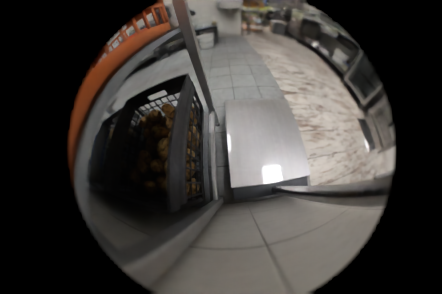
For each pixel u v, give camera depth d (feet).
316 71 2.846
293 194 0.814
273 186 1.464
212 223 0.735
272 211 0.891
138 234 0.326
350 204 0.227
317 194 0.489
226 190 1.681
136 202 0.517
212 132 1.496
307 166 1.473
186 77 0.862
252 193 1.483
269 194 1.458
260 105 1.891
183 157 0.786
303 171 1.455
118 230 0.252
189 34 0.478
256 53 3.198
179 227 0.356
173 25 2.225
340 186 0.330
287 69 2.742
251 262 0.245
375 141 1.636
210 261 0.260
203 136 1.430
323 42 3.236
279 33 5.112
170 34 0.334
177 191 0.612
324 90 2.411
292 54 3.335
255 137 1.684
